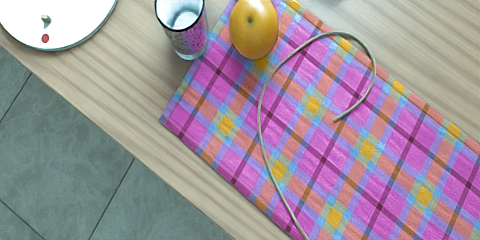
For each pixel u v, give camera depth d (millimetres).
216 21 583
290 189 534
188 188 536
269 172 535
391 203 531
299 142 546
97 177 1300
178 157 544
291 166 540
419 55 575
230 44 573
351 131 550
